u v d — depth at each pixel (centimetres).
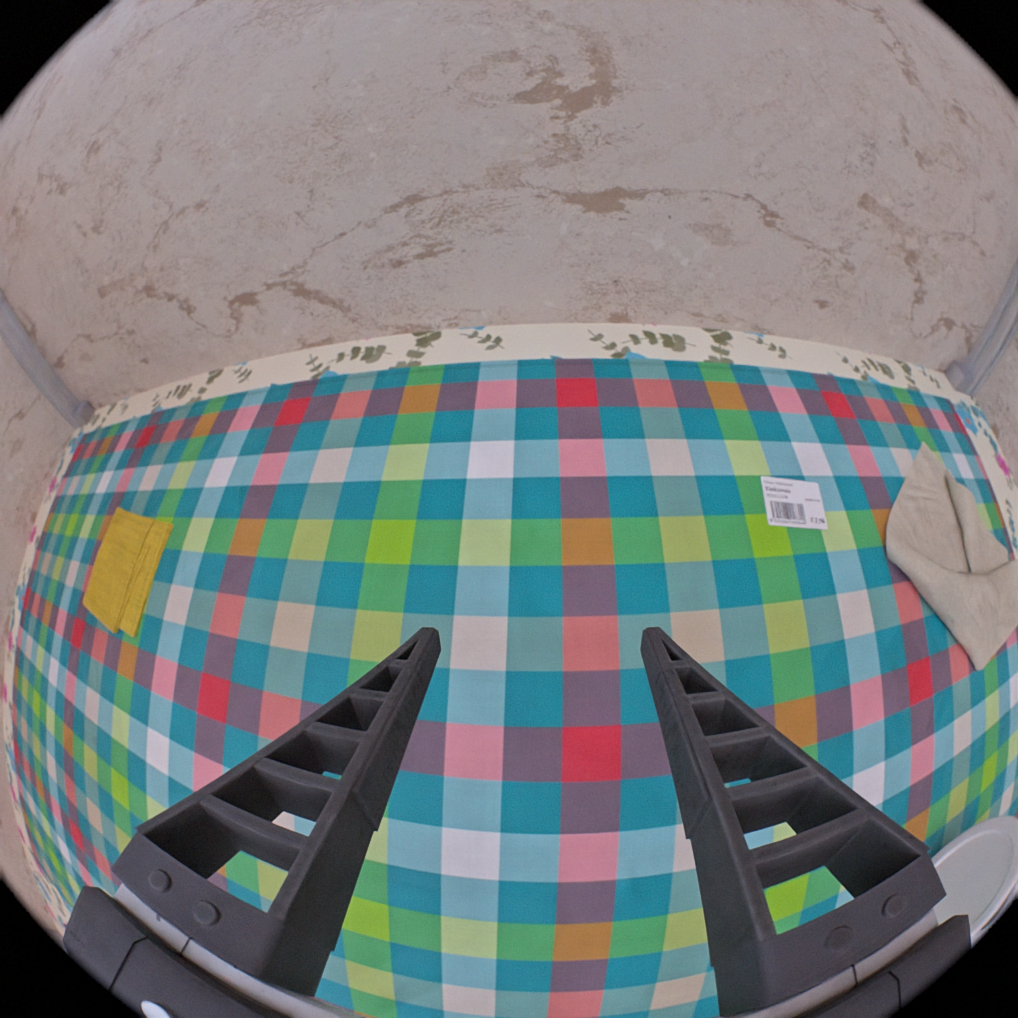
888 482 29.0
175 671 25.2
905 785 15.2
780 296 35.3
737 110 19.0
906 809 13.8
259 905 14.8
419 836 19.5
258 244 31.3
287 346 44.2
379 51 16.2
